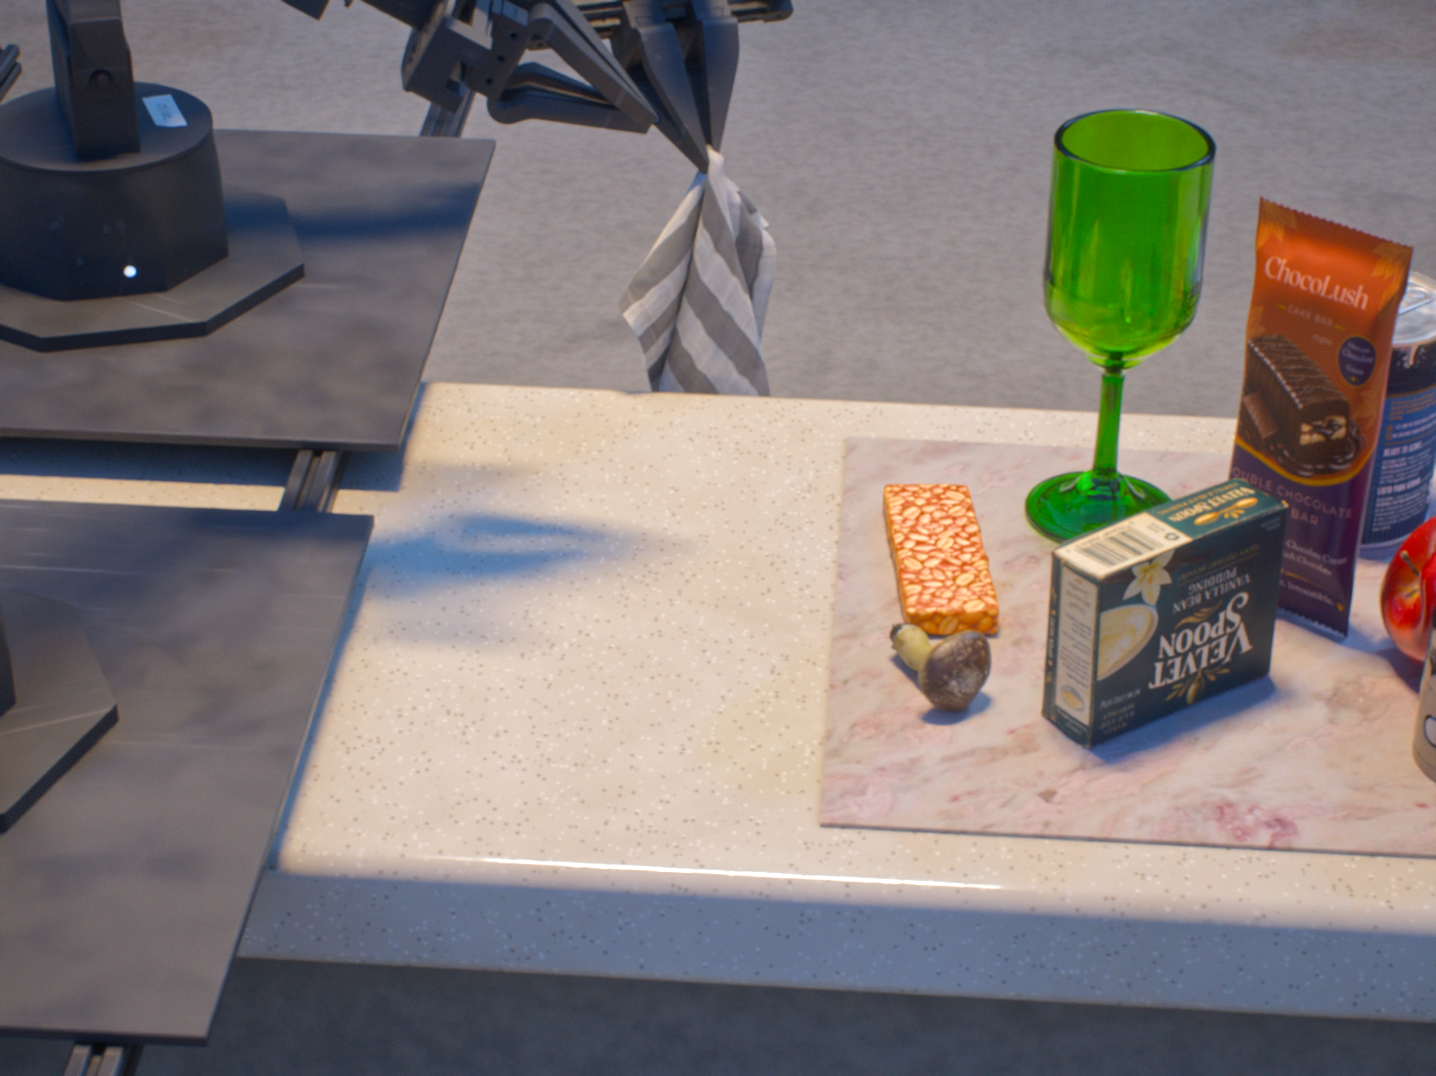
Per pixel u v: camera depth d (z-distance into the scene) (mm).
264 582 1357
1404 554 1327
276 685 1285
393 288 1617
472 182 1738
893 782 1272
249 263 1621
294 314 1589
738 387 1585
